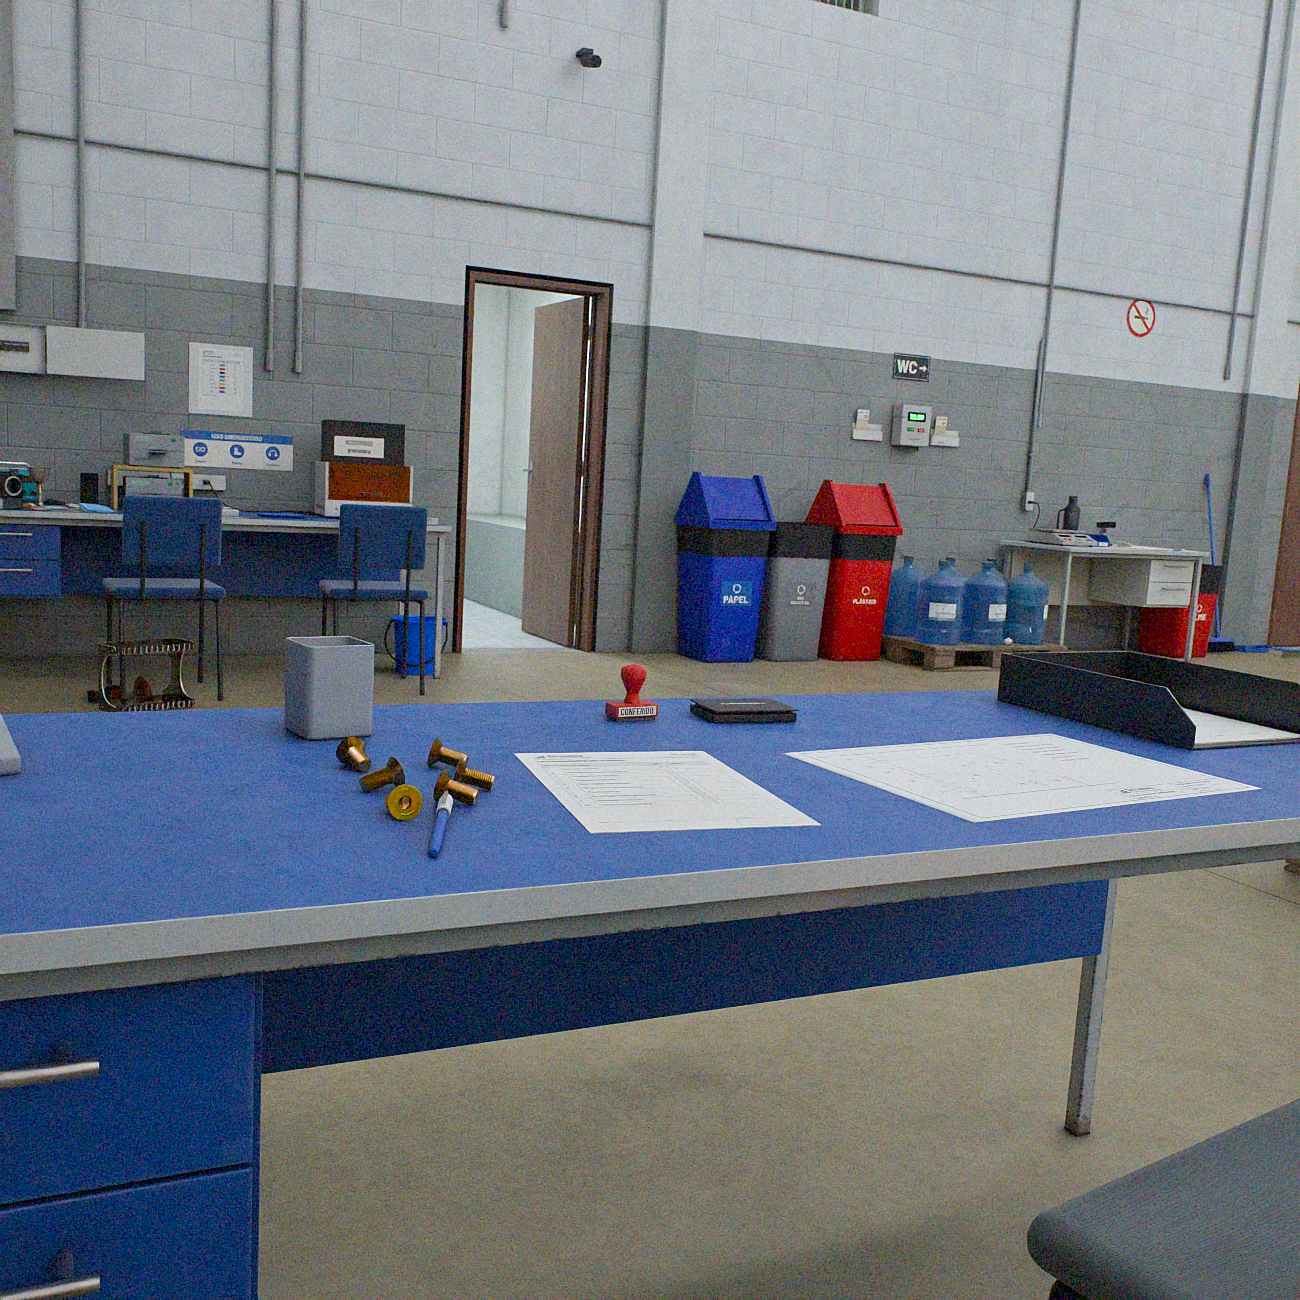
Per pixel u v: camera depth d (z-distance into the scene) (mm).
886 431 8124
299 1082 2155
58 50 5892
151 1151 887
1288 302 9379
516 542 8982
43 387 6073
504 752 1350
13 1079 800
